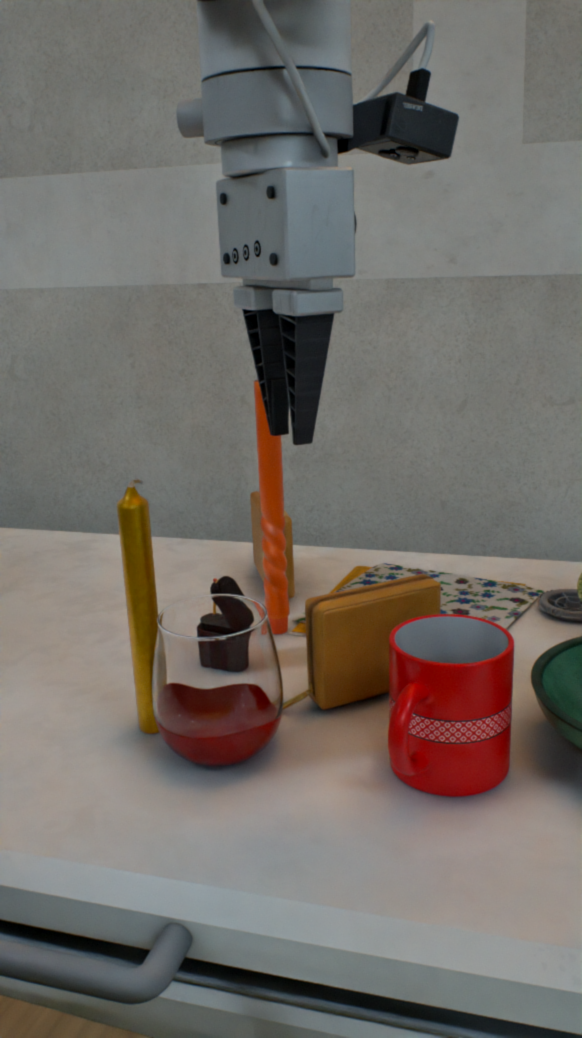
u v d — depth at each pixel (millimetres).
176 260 1150
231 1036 531
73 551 1082
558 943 462
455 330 1078
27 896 539
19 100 1147
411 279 1075
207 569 1006
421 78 474
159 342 1190
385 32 1004
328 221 438
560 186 999
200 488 1236
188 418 1210
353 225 444
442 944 473
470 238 1042
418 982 475
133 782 616
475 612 857
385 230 1067
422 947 474
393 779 607
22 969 488
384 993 483
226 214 490
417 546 1172
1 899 546
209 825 567
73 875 535
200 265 1143
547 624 832
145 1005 543
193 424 1211
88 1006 558
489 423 1099
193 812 581
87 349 1223
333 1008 507
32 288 1219
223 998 529
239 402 1183
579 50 956
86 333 1216
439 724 570
